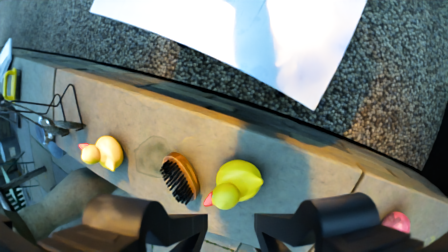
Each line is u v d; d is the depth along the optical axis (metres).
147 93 0.365
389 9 0.484
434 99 0.507
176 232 0.062
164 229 0.053
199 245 0.088
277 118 0.692
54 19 0.915
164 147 0.359
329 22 0.207
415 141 0.585
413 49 0.494
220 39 0.252
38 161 1.583
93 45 0.870
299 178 0.309
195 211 0.381
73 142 0.440
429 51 0.461
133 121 0.363
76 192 0.676
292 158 0.304
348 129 0.674
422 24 0.437
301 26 0.220
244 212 0.353
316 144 0.474
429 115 0.534
